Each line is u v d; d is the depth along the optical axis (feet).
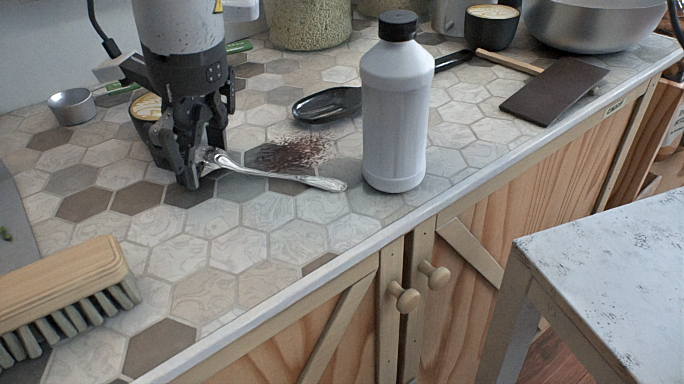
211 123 1.754
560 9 2.209
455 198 1.660
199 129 1.544
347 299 1.637
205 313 1.304
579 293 1.491
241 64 2.550
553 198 2.500
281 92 2.280
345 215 1.583
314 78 2.377
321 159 1.837
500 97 2.137
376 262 1.634
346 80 2.343
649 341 1.351
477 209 1.986
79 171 1.856
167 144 1.415
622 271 1.549
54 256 1.249
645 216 1.739
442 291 2.192
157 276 1.417
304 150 1.890
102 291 1.295
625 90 2.165
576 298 1.477
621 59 2.369
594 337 1.388
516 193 2.158
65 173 1.851
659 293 1.475
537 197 2.348
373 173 1.615
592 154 2.536
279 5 2.471
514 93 2.090
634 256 1.595
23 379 1.178
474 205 1.948
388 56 1.358
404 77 1.345
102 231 1.582
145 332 1.266
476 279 2.389
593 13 2.137
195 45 1.307
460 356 2.872
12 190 1.764
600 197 2.988
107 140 2.023
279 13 2.502
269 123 2.064
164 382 1.185
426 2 2.914
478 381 2.288
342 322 1.697
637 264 1.568
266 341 1.502
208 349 1.228
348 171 1.769
